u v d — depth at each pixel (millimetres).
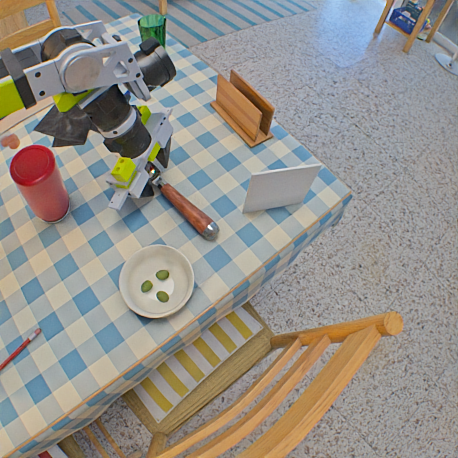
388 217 1491
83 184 550
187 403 665
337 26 2339
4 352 403
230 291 491
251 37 2088
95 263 487
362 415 1067
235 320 735
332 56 2089
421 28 2229
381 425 1051
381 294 1304
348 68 2041
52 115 619
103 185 553
